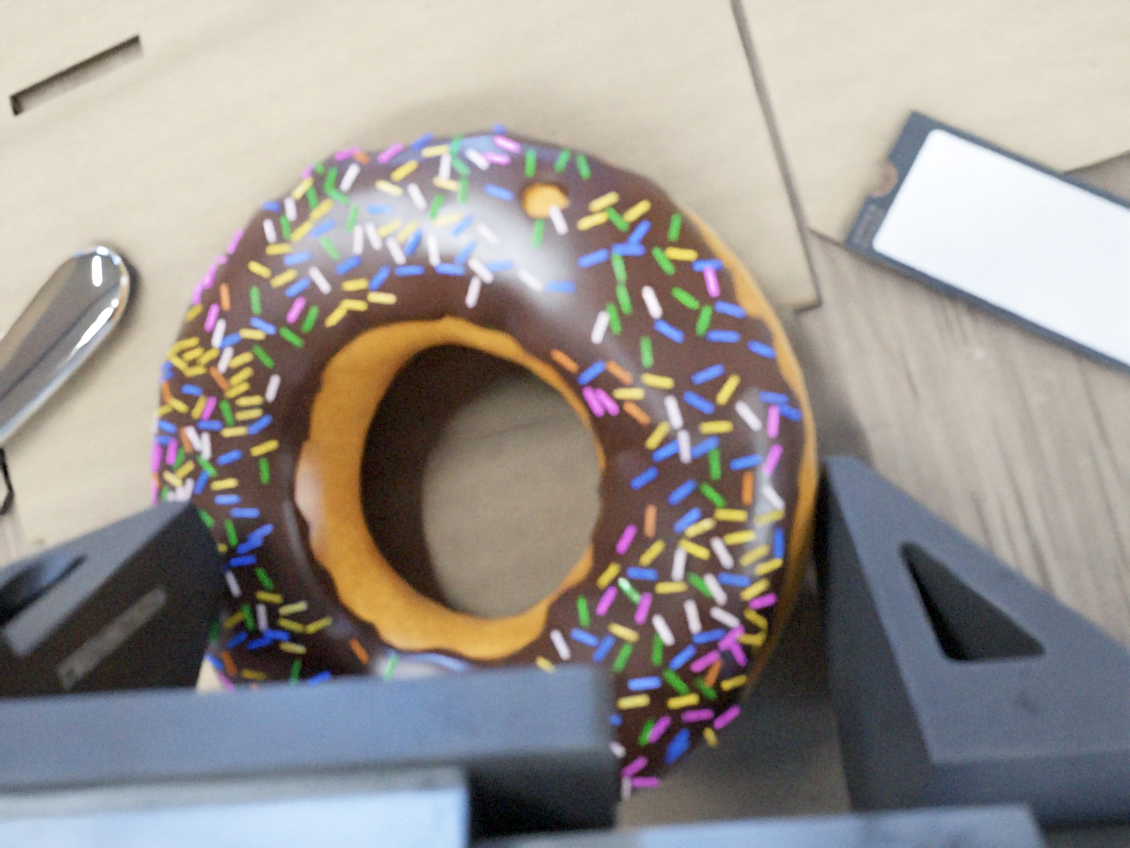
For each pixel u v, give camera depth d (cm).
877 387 14.1
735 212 14.3
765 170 14.2
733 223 14.4
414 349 13.9
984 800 10.0
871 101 13.8
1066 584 13.5
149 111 17.2
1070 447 13.4
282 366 13.1
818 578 13.3
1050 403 13.5
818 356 14.3
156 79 17.1
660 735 11.6
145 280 17.3
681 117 14.5
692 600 11.3
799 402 11.8
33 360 17.2
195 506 12.7
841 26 13.9
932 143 13.3
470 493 15.6
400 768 7.0
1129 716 9.5
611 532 11.9
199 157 16.9
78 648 9.5
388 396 16.0
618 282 11.6
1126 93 12.9
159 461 13.9
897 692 10.2
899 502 11.9
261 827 6.8
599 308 11.6
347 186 12.6
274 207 13.1
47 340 17.1
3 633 9.0
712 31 14.4
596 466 15.0
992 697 9.7
